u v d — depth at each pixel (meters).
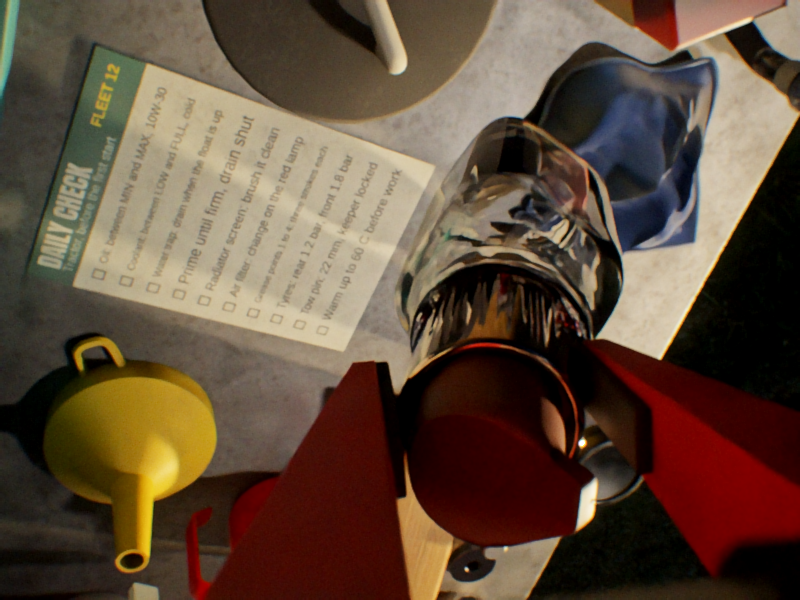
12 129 0.516
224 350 0.627
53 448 0.607
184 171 0.551
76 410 0.595
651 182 0.573
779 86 0.577
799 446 0.085
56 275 0.567
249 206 0.573
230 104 0.536
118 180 0.544
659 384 0.112
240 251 0.588
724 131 0.628
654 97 0.570
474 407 0.117
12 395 0.607
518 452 0.116
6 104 0.508
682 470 0.103
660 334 0.713
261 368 0.642
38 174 0.533
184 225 0.569
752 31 0.592
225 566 0.070
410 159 0.582
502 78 0.568
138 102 0.523
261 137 0.551
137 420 0.594
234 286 0.601
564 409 0.143
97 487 0.598
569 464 0.115
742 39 0.594
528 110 0.584
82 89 0.513
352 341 0.648
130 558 0.555
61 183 0.538
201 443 0.628
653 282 0.684
